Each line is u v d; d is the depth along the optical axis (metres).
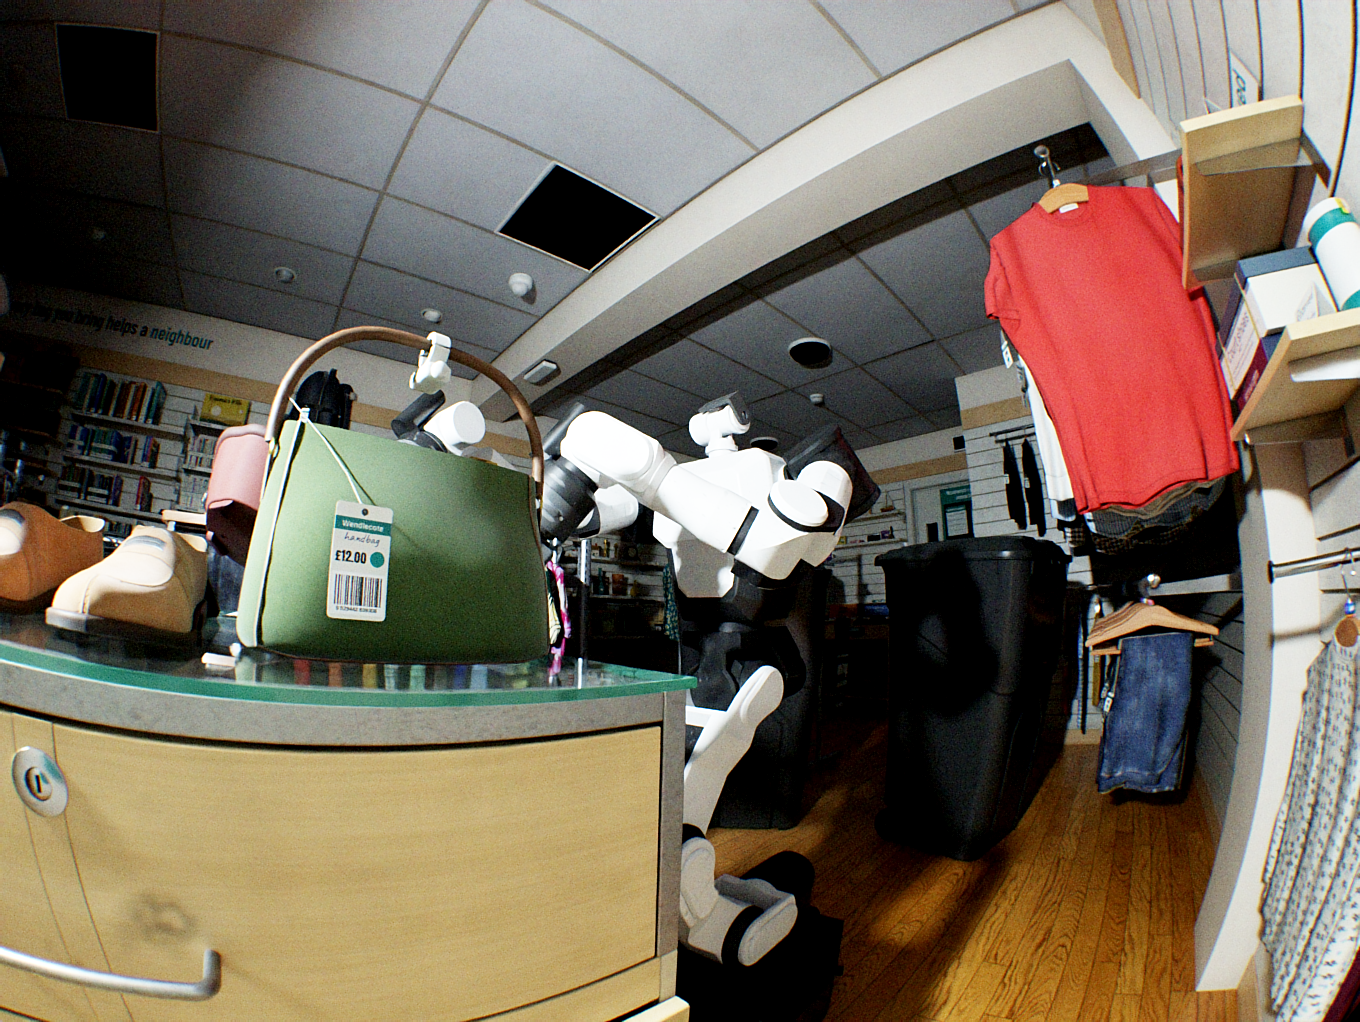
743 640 0.866
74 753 0.112
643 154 1.844
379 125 1.548
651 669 4.554
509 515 0.430
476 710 0.256
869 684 4.338
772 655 0.995
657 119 1.657
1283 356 0.254
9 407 1.543
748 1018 0.620
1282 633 0.452
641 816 0.311
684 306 2.497
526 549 0.426
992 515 3.031
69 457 1.806
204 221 1.805
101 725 0.132
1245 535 0.652
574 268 2.650
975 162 1.349
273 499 0.291
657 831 0.317
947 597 1.587
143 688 0.146
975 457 3.179
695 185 2.019
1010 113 1.097
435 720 0.240
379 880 0.198
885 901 1.195
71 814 0.101
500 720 0.263
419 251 2.407
